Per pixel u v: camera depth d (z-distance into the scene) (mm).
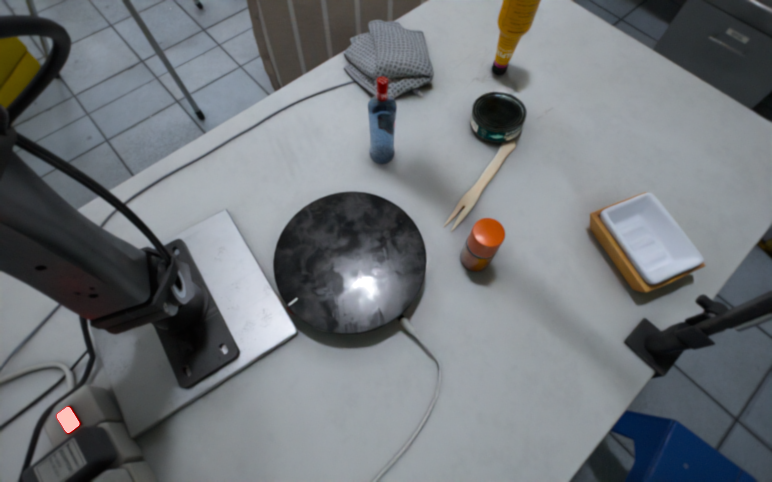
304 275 524
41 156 265
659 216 565
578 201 623
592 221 578
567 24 799
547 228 602
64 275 311
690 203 624
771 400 1192
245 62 1767
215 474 461
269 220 603
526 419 490
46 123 1610
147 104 1658
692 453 732
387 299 511
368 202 572
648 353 519
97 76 1722
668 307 552
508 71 741
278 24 1282
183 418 486
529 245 590
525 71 742
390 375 510
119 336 517
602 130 684
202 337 507
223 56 1782
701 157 662
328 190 627
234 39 1829
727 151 668
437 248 586
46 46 1577
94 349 520
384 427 484
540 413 493
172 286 410
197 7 1921
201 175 636
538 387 506
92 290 340
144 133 1593
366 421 487
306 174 639
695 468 722
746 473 720
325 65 743
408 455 472
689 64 1581
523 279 567
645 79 736
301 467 465
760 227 607
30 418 484
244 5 1931
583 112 701
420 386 505
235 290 545
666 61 757
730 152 667
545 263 578
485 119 648
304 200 619
